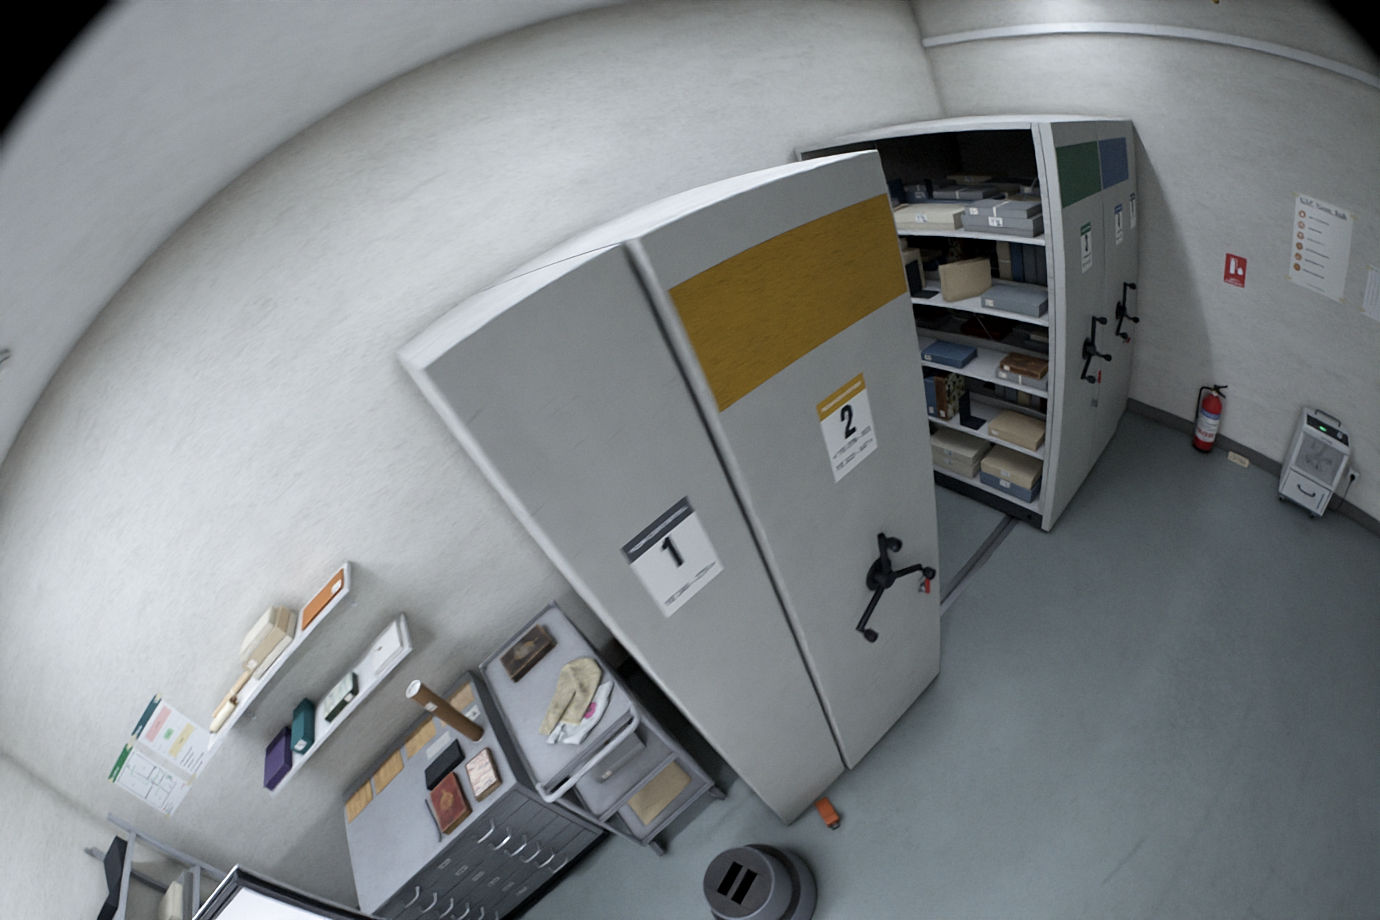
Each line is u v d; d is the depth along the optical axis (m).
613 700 1.683
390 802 1.881
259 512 1.352
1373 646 1.150
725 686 1.294
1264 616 1.607
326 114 0.794
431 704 1.702
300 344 1.199
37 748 0.787
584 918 2.064
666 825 2.094
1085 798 1.626
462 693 2.134
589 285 0.639
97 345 0.646
